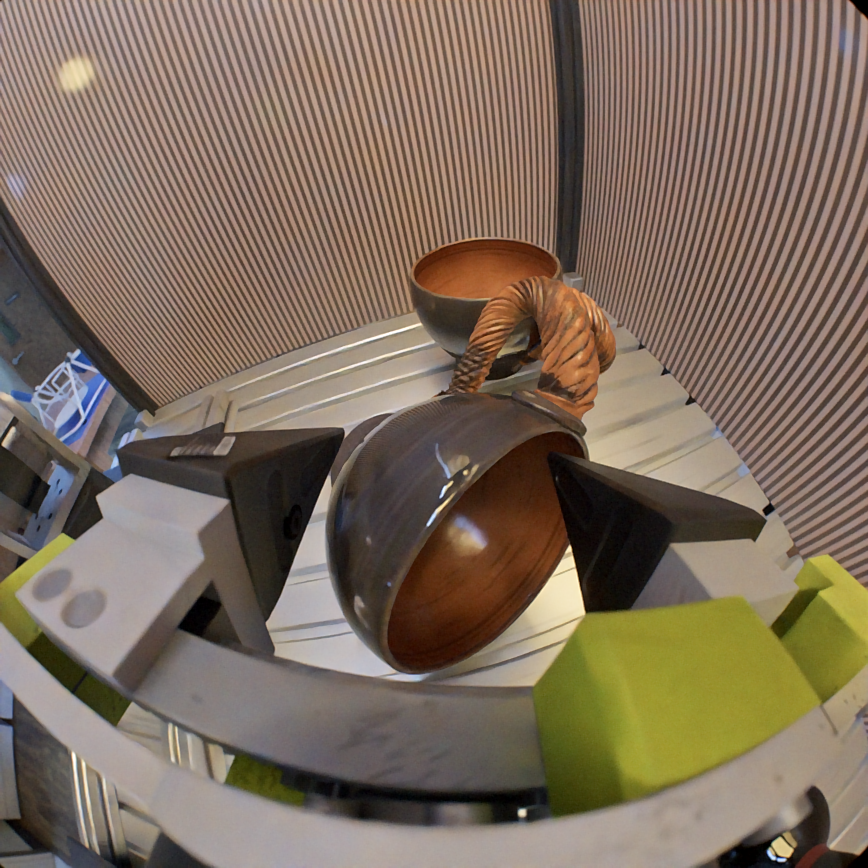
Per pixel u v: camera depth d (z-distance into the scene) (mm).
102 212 164
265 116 166
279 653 160
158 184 174
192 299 271
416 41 141
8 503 79
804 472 119
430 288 263
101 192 150
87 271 195
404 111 192
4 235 105
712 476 177
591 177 233
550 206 286
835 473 94
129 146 135
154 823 70
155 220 197
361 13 113
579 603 154
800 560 119
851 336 71
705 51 59
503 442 82
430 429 90
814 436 109
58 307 190
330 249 281
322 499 226
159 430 322
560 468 88
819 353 95
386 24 125
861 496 75
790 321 110
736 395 172
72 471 137
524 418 91
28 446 94
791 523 131
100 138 114
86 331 234
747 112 67
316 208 245
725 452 185
